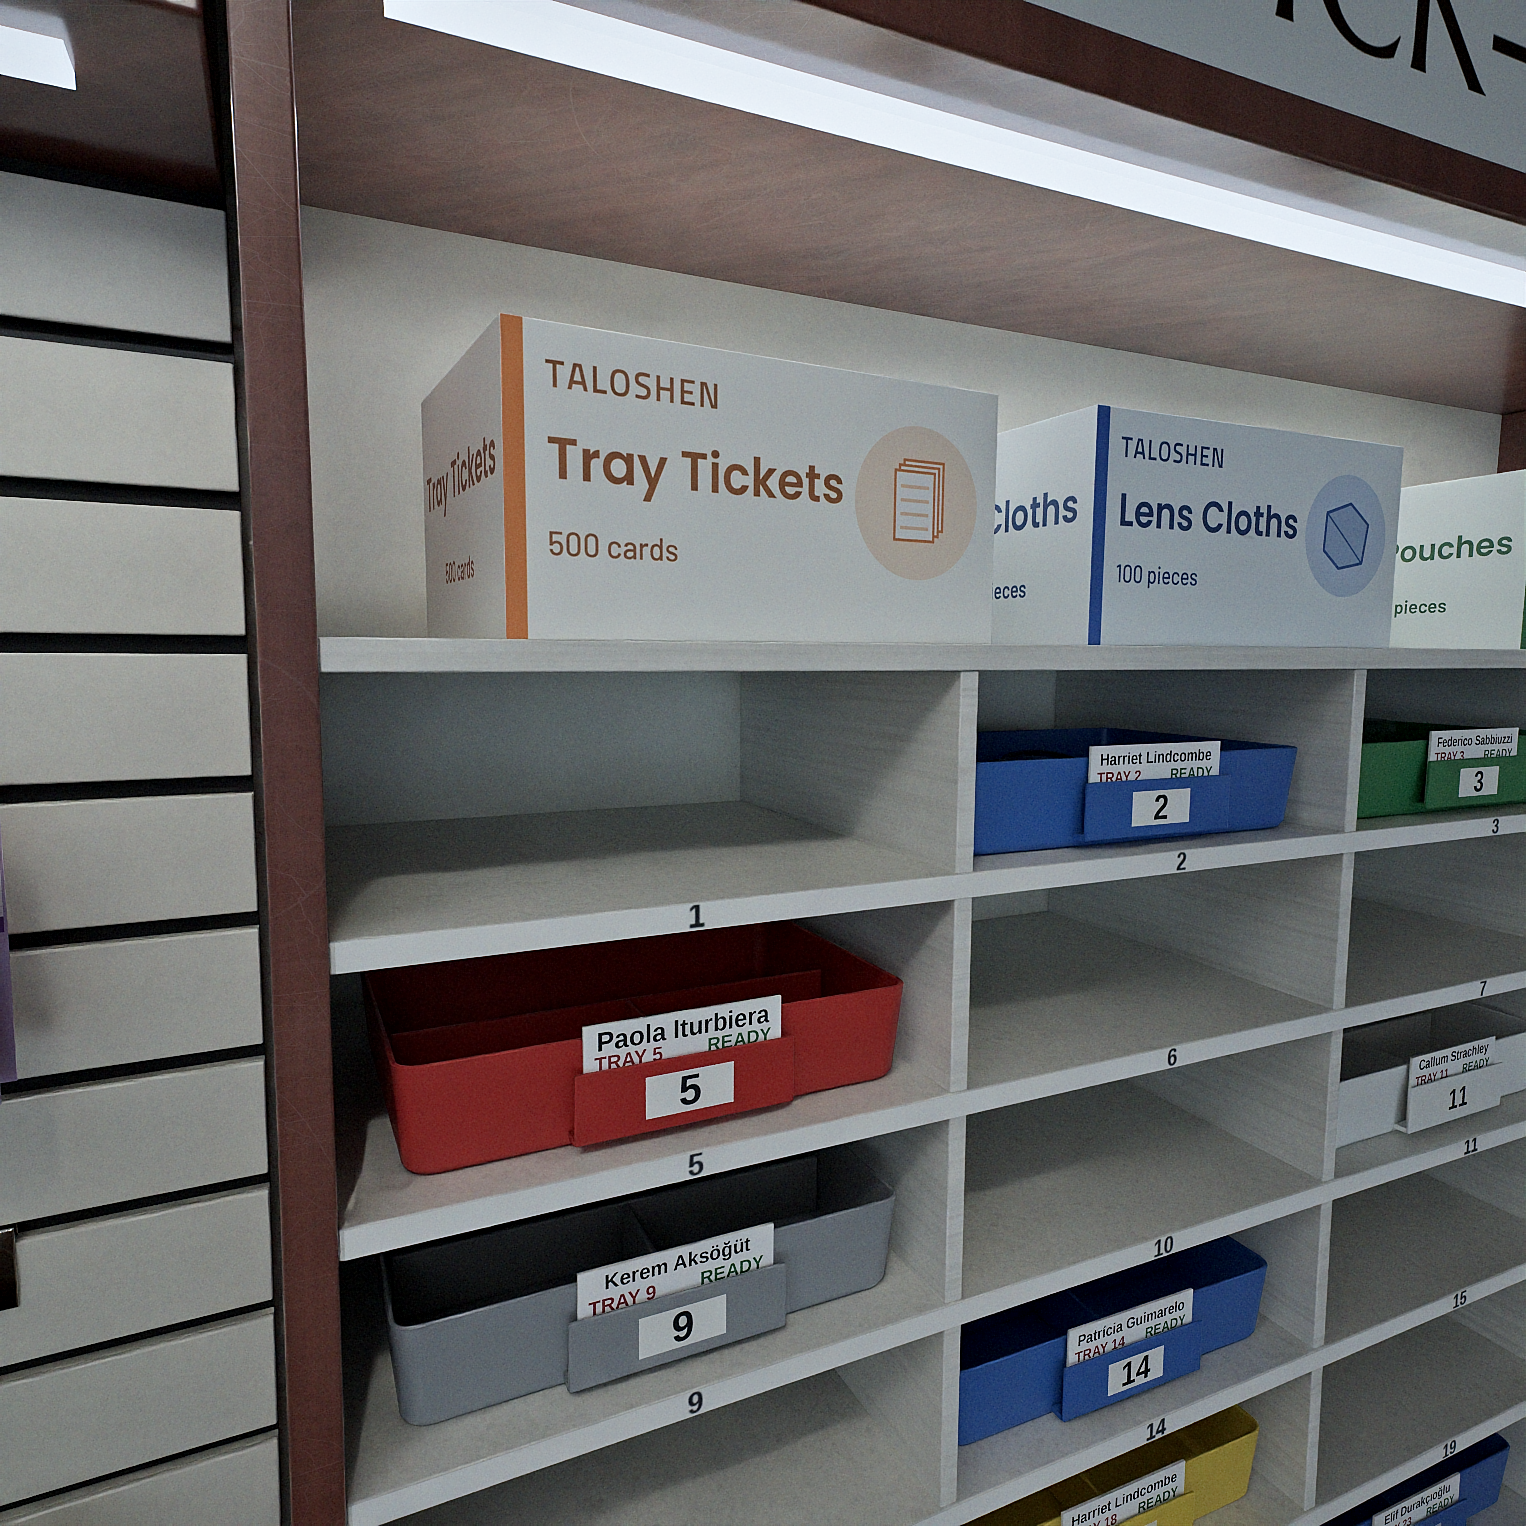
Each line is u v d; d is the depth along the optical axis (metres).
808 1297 0.479
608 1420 0.414
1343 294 0.667
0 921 0.463
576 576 0.398
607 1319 0.423
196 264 0.523
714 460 0.421
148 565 0.526
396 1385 0.407
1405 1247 0.720
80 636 0.525
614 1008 0.499
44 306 0.498
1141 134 0.462
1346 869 0.586
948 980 0.475
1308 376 0.864
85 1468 0.553
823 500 0.448
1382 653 0.579
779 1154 0.437
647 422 0.406
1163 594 0.538
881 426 0.458
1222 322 0.723
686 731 0.665
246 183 0.317
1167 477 0.531
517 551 0.386
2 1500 0.538
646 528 0.410
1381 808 0.628
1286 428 0.876
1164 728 0.698
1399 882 0.830
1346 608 0.601
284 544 0.330
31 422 0.500
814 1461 0.526
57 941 0.533
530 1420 0.413
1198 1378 0.588
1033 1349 0.541
